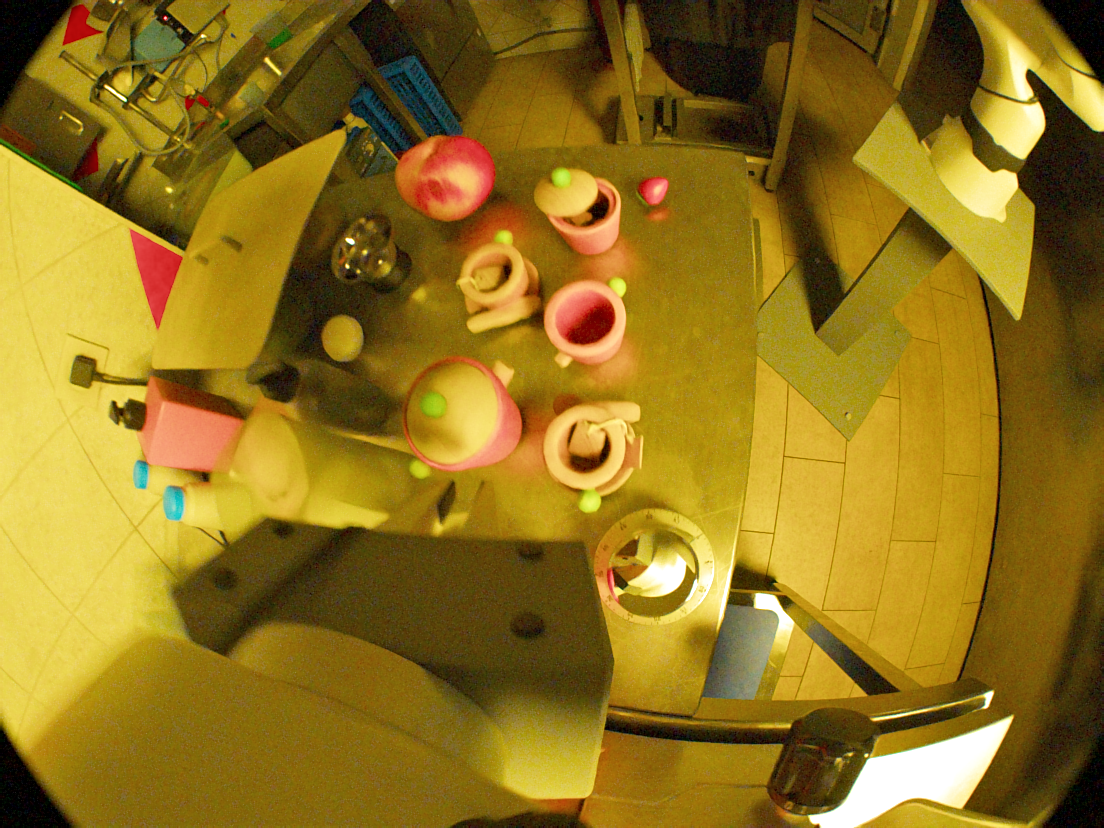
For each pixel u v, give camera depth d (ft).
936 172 1.128
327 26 2.249
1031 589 1.583
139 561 1.194
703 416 0.943
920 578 2.738
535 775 0.210
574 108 4.680
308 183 1.013
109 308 0.987
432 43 3.694
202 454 1.168
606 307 0.949
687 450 0.938
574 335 1.020
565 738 0.202
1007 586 1.976
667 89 4.408
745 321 0.954
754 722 0.766
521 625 0.212
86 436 0.928
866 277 2.249
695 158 1.068
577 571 0.285
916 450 2.992
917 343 3.136
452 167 0.982
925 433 2.985
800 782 0.426
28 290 0.487
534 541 0.330
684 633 0.859
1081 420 1.255
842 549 3.062
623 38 2.300
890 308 2.241
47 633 0.476
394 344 1.193
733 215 1.008
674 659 0.851
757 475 3.406
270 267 0.970
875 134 1.244
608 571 0.805
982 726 0.401
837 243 3.529
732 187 1.023
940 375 3.008
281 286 0.935
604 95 4.619
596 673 0.192
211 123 2.568
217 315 1.021
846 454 3.210
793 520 3.246
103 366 0.992
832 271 3.467
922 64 2.525
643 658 0.870
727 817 0.451
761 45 2.802
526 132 4.772
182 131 2.453
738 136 3.553
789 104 2.498
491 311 1.061
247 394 1.362
